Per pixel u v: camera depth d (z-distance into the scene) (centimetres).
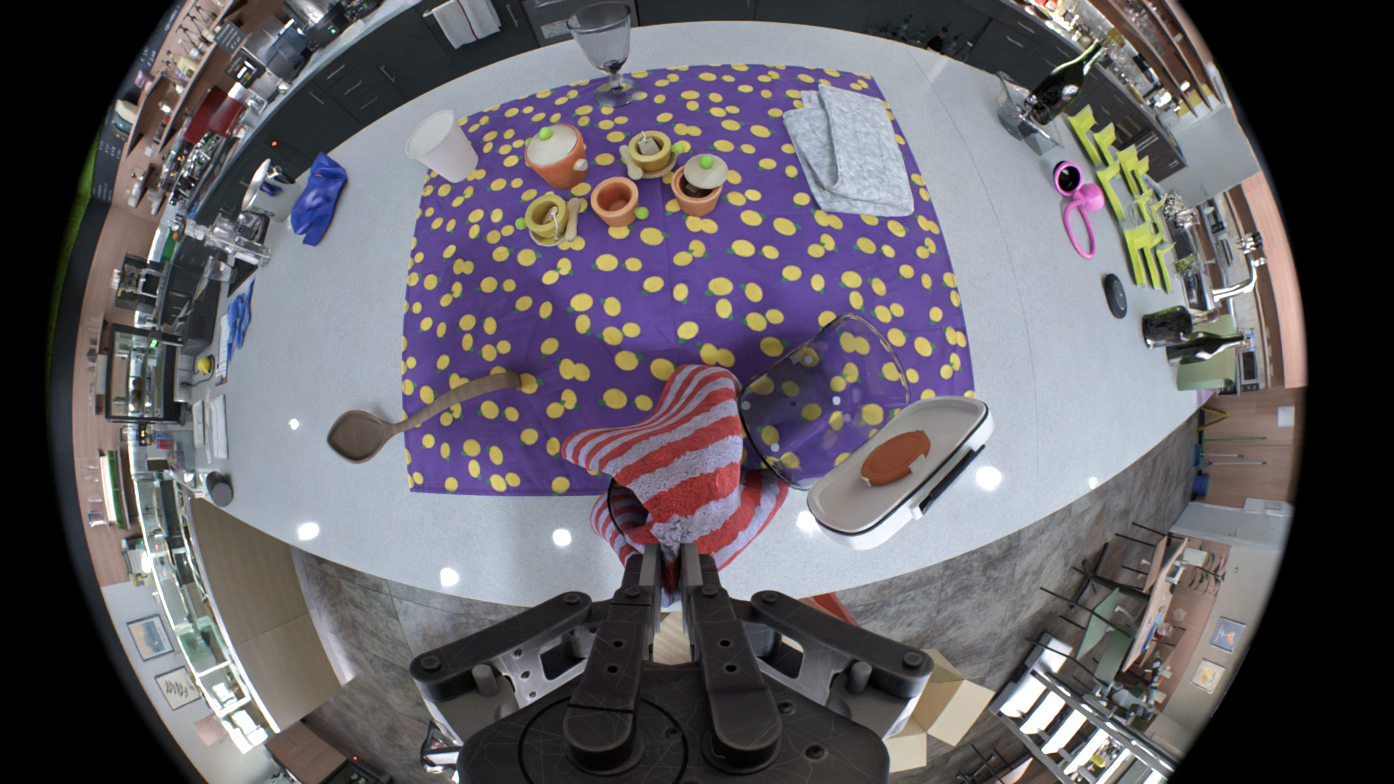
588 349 39.6
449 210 42.6
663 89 42.1
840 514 19.8
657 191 40.6
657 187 40.7
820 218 39.2
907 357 37.4
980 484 35.5
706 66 42.1
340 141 112.7
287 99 62.8
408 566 39.2
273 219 44.4
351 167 46.3
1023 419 35.5
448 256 41.9
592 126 42.1
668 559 12.8
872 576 35.7
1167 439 107.3
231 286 48.4
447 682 5.1
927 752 110.9
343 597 141.9
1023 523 34.2
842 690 5.8
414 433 40.3
